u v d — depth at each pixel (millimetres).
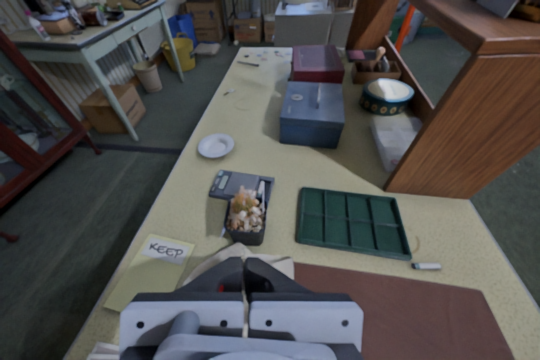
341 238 418
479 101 314
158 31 2820
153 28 2722
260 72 926
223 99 792
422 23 3163
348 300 87
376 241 406
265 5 3382
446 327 327
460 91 307
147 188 1512
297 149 596
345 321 82
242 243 414
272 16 3100
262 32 3404
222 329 78
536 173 1446
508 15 308
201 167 568
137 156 1737
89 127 2008
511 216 1256
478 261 386
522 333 323
